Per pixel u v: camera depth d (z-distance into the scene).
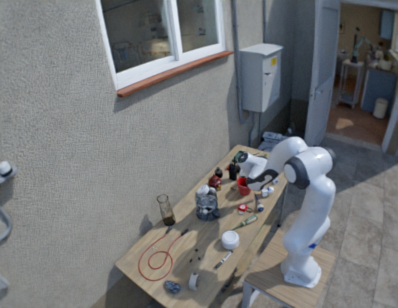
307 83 3.101
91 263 1.034
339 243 1.830
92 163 0.929
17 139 0.634
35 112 0.668
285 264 1.046
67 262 0.907
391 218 1.921
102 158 0.967
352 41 5.505
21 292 0.708
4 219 0.634
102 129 0.930
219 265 1.068
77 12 0.673
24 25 0.538
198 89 1.415
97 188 0.981
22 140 0.651
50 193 0.787
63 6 0.622
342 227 1.968
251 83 1.810
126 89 0.972
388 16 3.886
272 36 2.189
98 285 1.100
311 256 1.067
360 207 2.128
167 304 0.925
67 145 0.809
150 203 1.321
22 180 0.678
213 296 0.946
